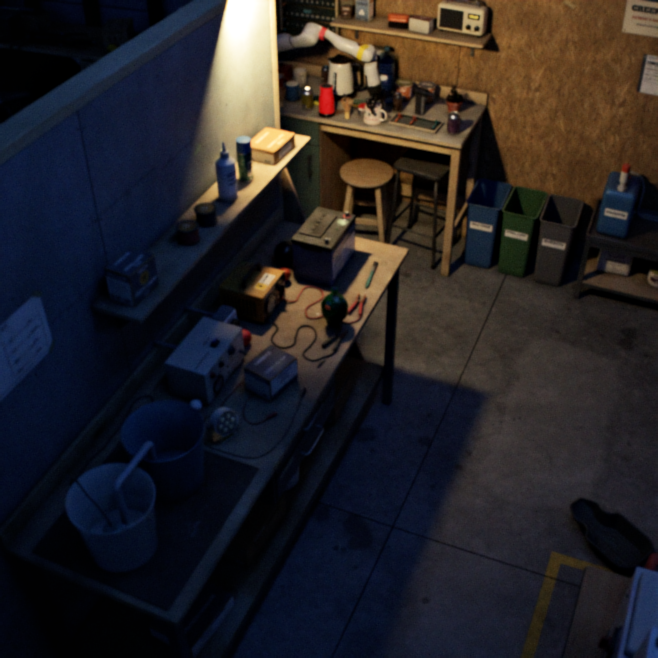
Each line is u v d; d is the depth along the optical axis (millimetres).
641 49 4194
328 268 3359
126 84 2494
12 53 5724
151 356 3015
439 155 4862
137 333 2927
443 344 4506
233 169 2986
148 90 2609
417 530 3589
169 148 2814
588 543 3509
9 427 2384
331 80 4753
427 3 4521
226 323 3022
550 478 3788
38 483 2570
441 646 3166
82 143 2373
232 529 2518
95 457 2743
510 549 3500
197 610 2974
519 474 3812
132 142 2604
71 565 2416
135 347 2937
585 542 3514
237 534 3181
